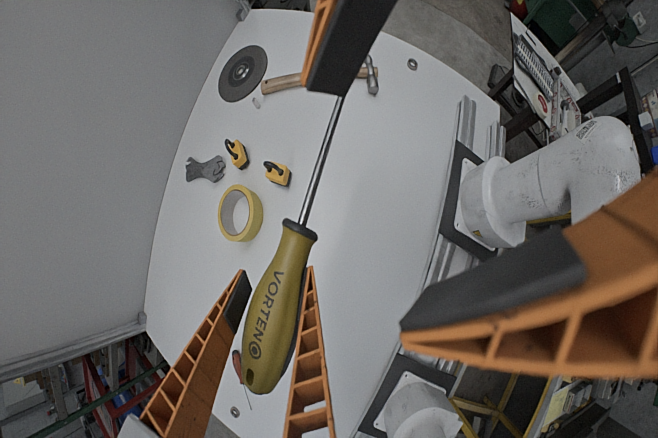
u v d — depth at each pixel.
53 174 0.129
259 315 0.095
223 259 0.409
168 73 0.336
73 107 0.140
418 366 0.287
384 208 0.364
